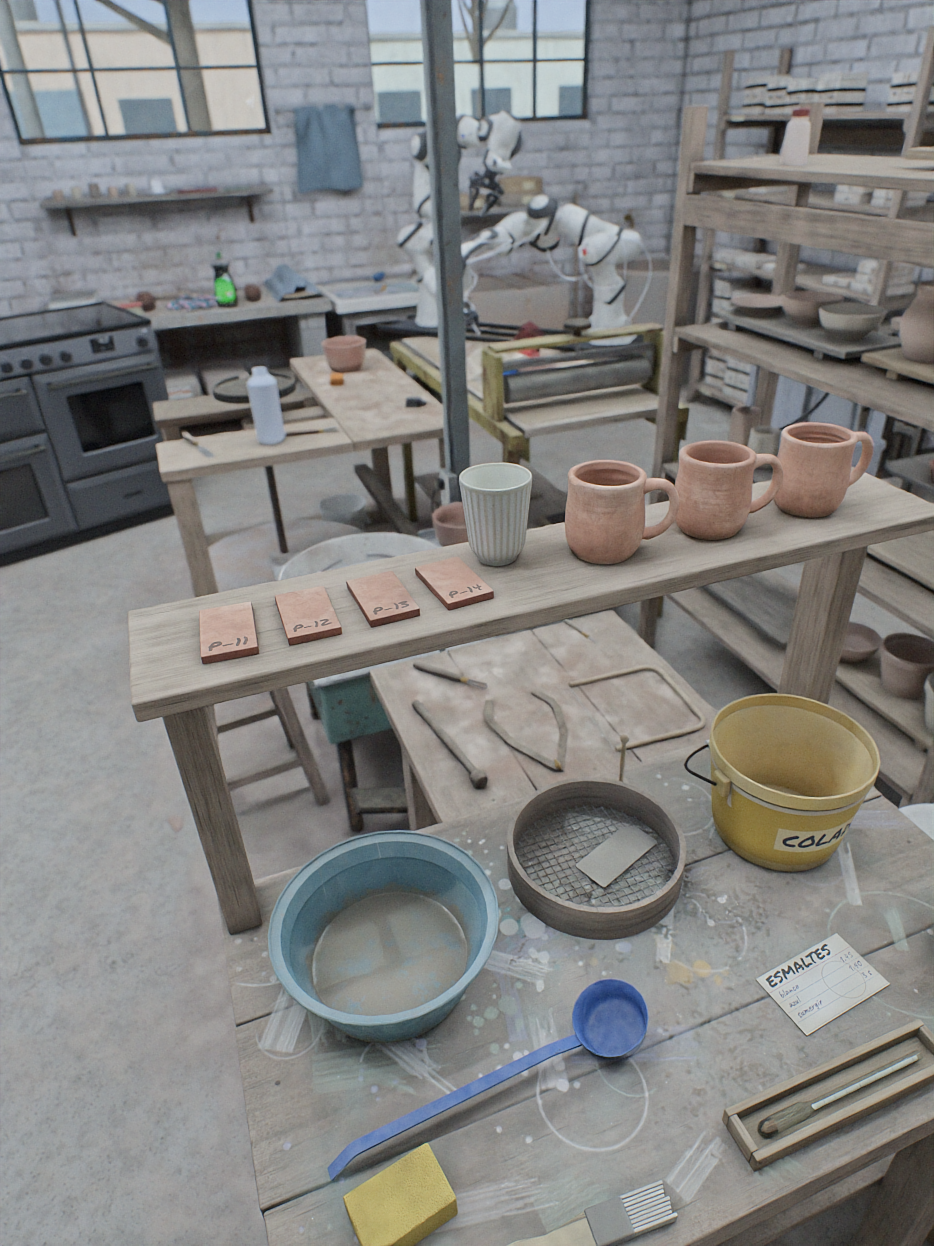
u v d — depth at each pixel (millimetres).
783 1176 742
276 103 4466
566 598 801
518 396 2521
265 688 720
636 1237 706
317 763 2424
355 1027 819
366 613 773
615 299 3058
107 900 2023
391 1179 722
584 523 830
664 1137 773
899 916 972
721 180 2082
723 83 4295
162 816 2261
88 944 1916
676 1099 802
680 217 2132
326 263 4959
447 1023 877
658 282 5094
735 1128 760
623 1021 858
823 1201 1159
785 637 2308
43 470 3510
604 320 3101
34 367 3346
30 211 4307
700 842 1079
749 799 977
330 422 2666
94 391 3525
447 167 2080
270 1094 820
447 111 2017
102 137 4319
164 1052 1688
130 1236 1411
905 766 1902
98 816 2269
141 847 2167
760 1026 863
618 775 1192
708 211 2024
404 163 4843
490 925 873
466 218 5127
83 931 1947
